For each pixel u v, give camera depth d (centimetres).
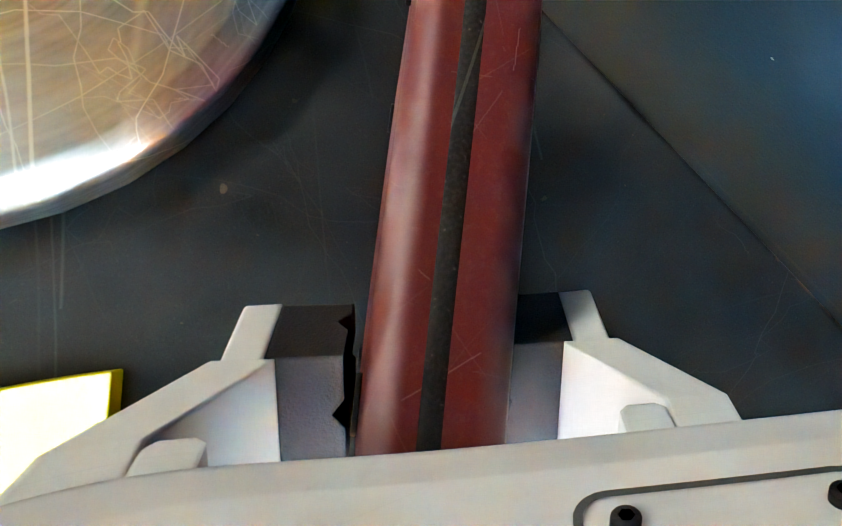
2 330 17.0
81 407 16.4
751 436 7.5
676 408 9.1
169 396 8.4
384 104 21.1
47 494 6.2
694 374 22.3
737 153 32.9
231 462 8.9
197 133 19.2
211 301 18.5
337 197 20.1
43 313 17.3
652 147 23.6
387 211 9.9
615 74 35.7
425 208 9.8
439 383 9.3
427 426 9.1
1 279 17.2
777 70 26.6
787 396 23.2
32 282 17.3
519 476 6.7
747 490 6.8
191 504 5.9
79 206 18.0
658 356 22.1
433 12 10.5
